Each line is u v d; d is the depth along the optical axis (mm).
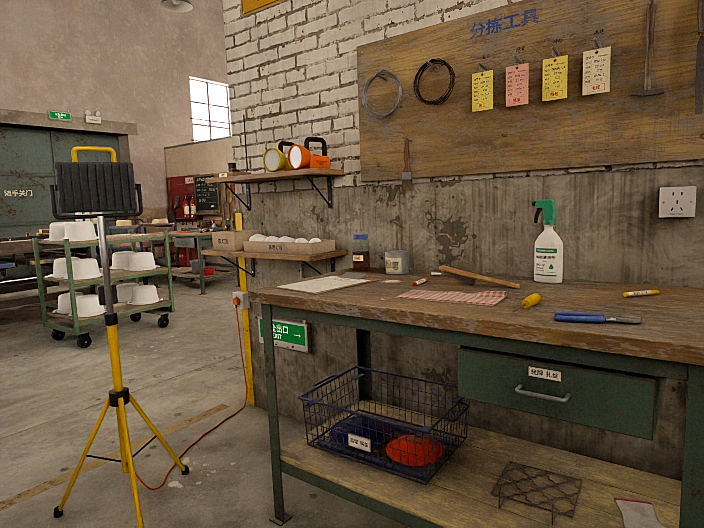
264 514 1750
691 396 909
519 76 1572
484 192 1747
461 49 1713
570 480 1440
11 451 2283
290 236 2367
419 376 2016
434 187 1865
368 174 2021
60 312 4145
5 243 4771
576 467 1525
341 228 2168
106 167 1639
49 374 3358
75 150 1588
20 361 3680
